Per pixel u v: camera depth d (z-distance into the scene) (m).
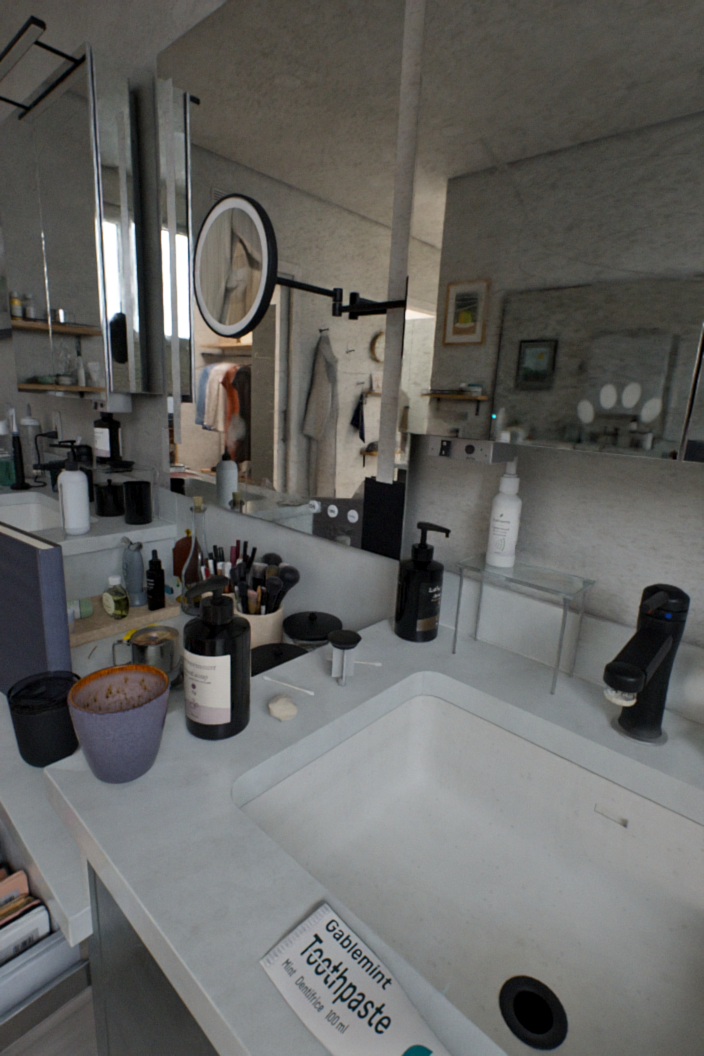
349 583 0.983
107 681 0.508
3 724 0.793
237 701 0.542
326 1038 0.289
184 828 0.434
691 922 0.528
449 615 0.840
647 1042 0.456
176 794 0.469
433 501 0.844
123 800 0.460
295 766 0.554
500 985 0.498
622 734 0.585
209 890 0.381
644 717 0.574
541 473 0.719
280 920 0.362
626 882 0.568
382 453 0.862
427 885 0.590
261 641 1.009
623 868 0.569
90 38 1.355
